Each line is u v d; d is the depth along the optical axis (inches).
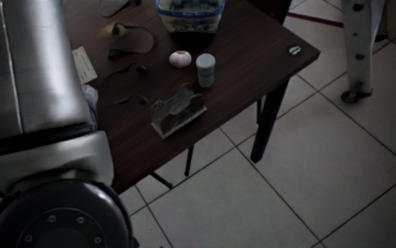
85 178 8.21
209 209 52.50
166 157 27.62
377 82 56.93
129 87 32.73
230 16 34.59
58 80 8.44
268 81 29.14
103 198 8.04
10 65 8.03
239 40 32.51
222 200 52.76
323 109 56.80
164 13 31.05
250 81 29.61
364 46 46.73
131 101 31.72
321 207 48.48
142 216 54.58
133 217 54.87
